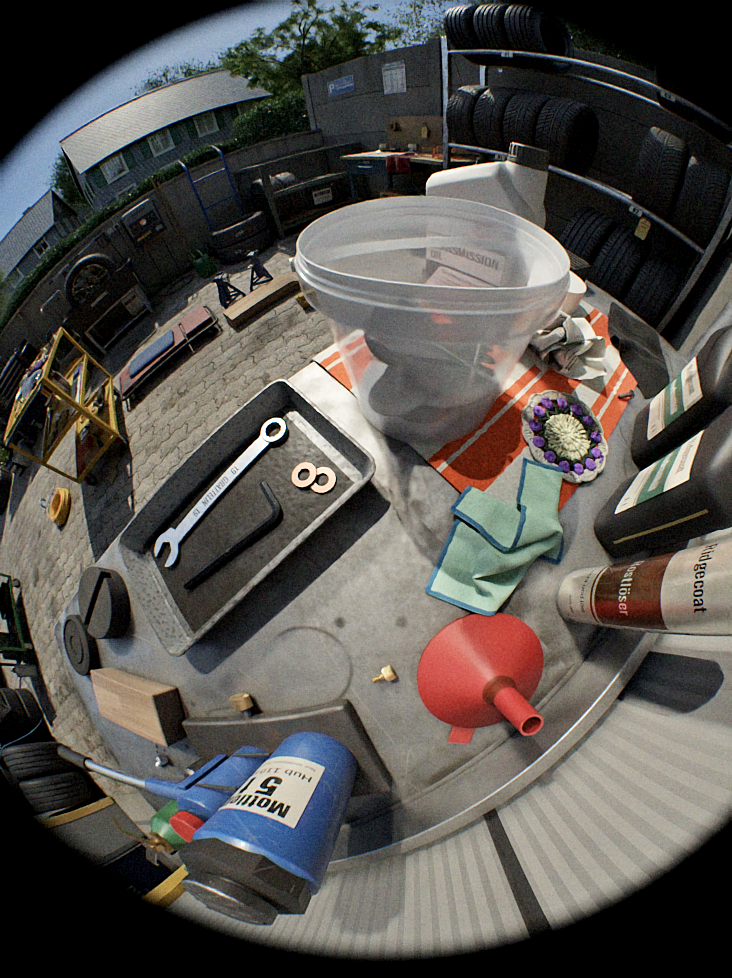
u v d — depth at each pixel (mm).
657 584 107
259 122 2618
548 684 196
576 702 156
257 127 2797
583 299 398
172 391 1519
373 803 153
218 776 108
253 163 1706
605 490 264
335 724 181
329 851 53
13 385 1068
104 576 235
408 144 1369
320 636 233
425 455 290
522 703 119
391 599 244
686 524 133
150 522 271
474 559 249
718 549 71
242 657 225
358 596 246
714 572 67
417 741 186
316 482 288
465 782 147
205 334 1714
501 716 172
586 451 275
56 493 1234
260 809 68
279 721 182
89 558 1116
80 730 586
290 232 2382
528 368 328
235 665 222
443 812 118
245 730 176
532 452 279
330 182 2054
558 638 213
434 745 183
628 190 708
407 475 287
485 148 849
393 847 91
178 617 238
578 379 318
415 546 261
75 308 1324
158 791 77
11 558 1111
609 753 97
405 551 259
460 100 559
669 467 164
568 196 1100
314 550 265
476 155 1109
